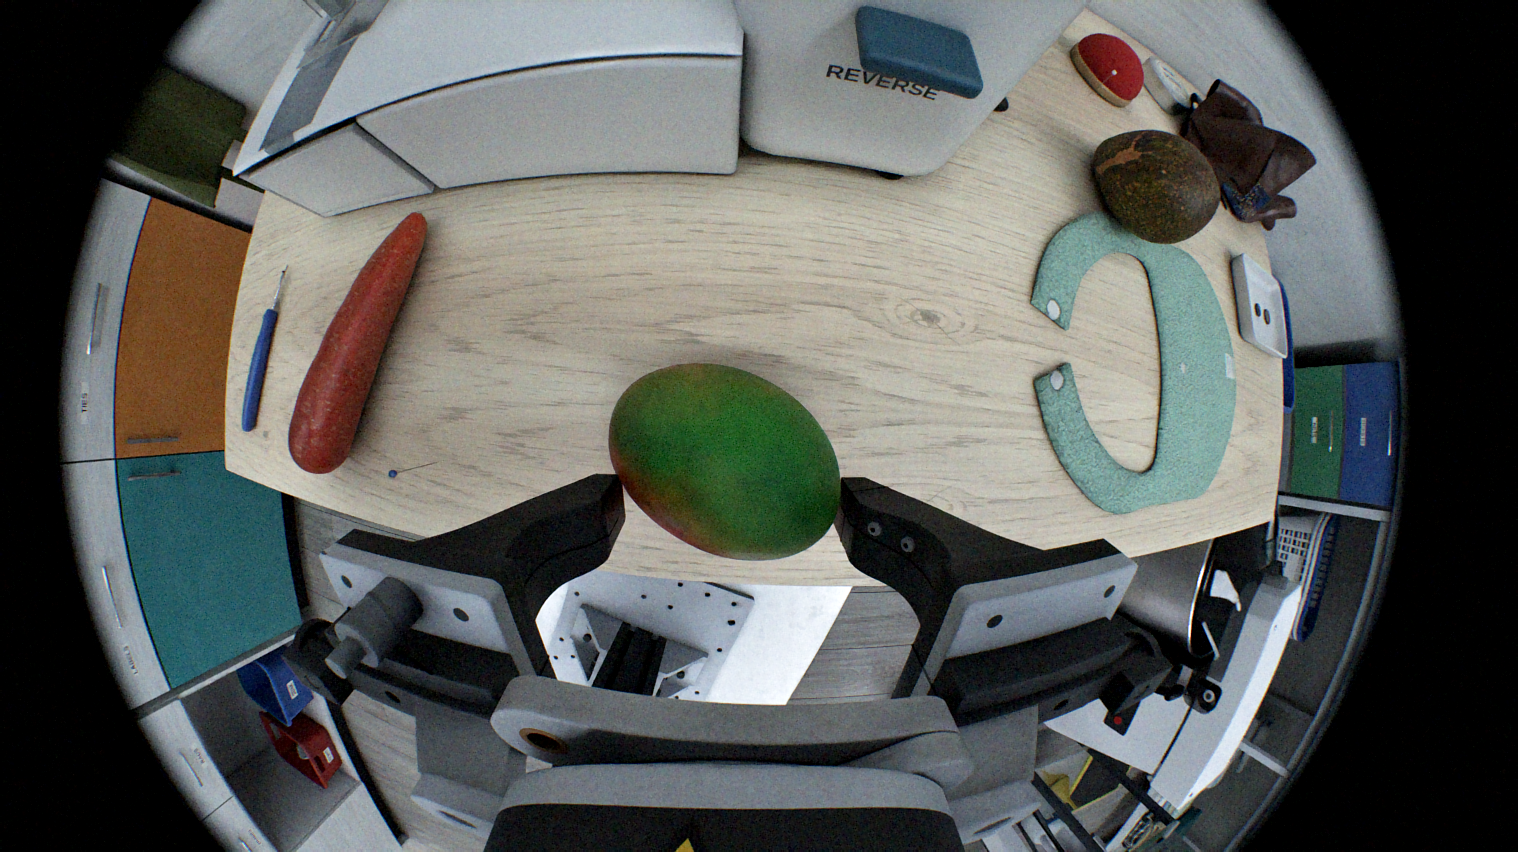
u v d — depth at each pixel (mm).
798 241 177
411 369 174
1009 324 179
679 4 91
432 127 115
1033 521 179
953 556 74
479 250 174
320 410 137
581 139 140
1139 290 181
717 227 176
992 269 179
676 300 176
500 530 82
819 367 177
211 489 535
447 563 53
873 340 177
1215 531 183
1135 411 181
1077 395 175
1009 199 179
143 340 300
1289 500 643
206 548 489
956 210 178
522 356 175
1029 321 179
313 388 134
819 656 930
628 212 176
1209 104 137
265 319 161
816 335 177
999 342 179
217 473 561
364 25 88
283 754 642
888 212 178
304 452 134
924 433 178
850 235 177
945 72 72
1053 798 605
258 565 674
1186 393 177
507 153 144
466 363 174
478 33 90
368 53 89
